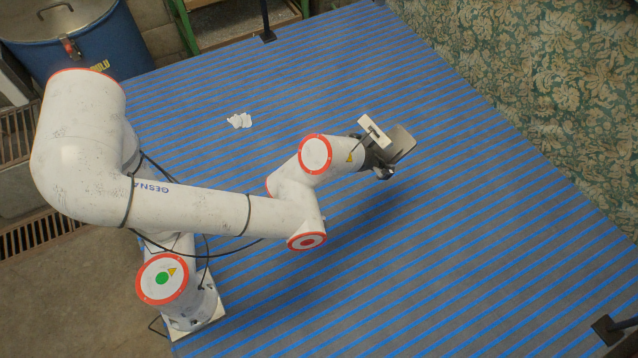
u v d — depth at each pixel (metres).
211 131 1.349
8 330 1.697
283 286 1.052
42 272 1.843
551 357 0.951
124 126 0.616
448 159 1.280
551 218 1.160
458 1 1.346
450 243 1.118
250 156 1.290
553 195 1.204
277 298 1.035
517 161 1.275
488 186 1.223
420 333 0.985
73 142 0.510
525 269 1.075
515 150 1.299
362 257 1.097
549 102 1.182
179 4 1.803
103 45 1.626
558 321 0.998
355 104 1.415
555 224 1.149
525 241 1.120
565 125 1.164
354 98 1.431
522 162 1.272
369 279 1.062
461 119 1.375
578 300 1.027
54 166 0.495
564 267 1.077
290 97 1.435
